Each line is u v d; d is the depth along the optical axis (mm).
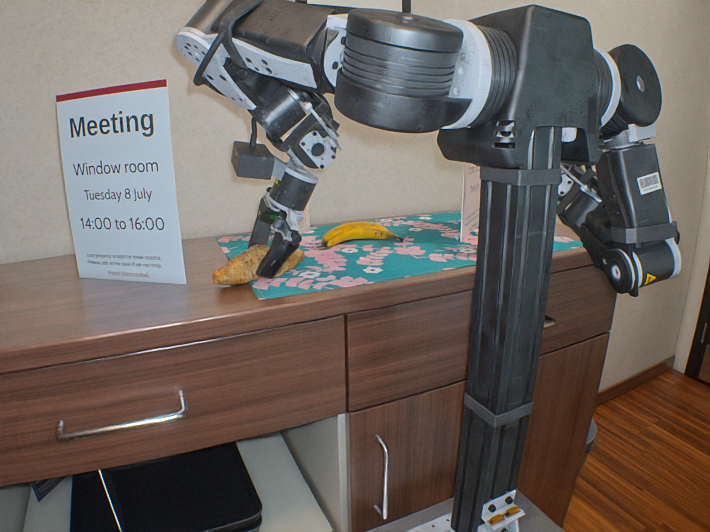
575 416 986
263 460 1022
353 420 716
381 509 802
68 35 774
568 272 837
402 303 696
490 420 543
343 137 1070
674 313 1959
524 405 552
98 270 716
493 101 404
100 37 801
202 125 934
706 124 1717
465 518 619
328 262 783
